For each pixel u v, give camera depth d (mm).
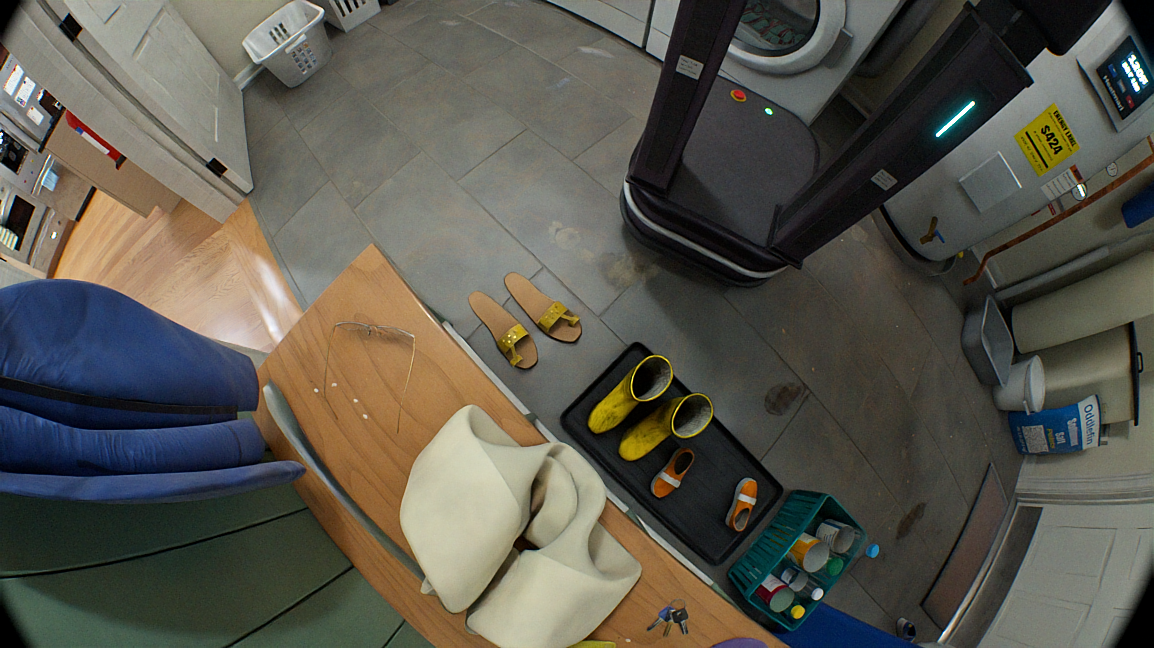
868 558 808
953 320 1007
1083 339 489
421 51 1233
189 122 673
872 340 980
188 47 682
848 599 774
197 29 758
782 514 825
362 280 504
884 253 1059
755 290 1008
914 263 1008
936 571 761
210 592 173
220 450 255
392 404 465
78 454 82
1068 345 592
